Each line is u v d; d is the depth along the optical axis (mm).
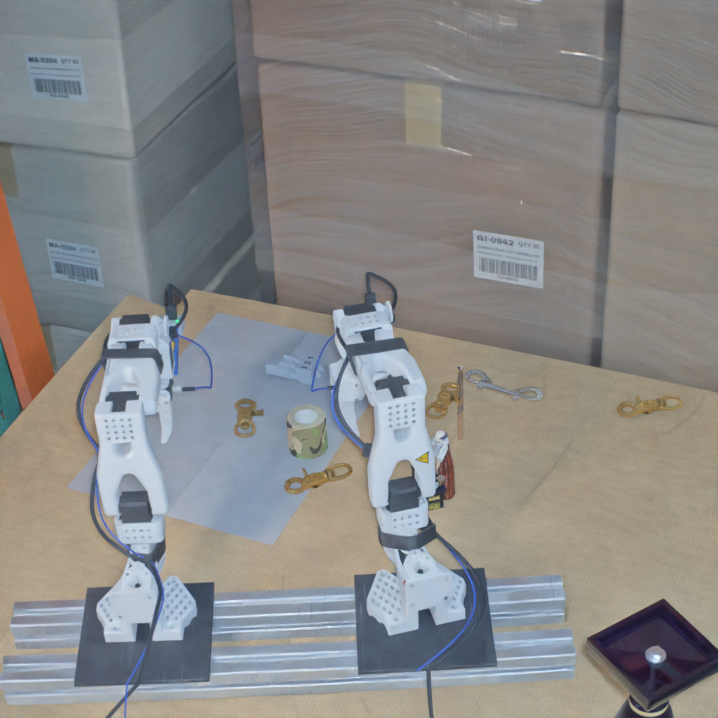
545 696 1546
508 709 1533
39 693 1541
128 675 1520
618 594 1659
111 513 1541
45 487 1830
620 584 1671
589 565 1697
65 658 1548
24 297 1966
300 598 1613
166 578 1699
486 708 1535
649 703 1174
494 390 1950
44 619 1594
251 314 2114
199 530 1761
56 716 1538
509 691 1553
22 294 1961
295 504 1792
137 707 1547
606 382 1966
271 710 1541
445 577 1600
